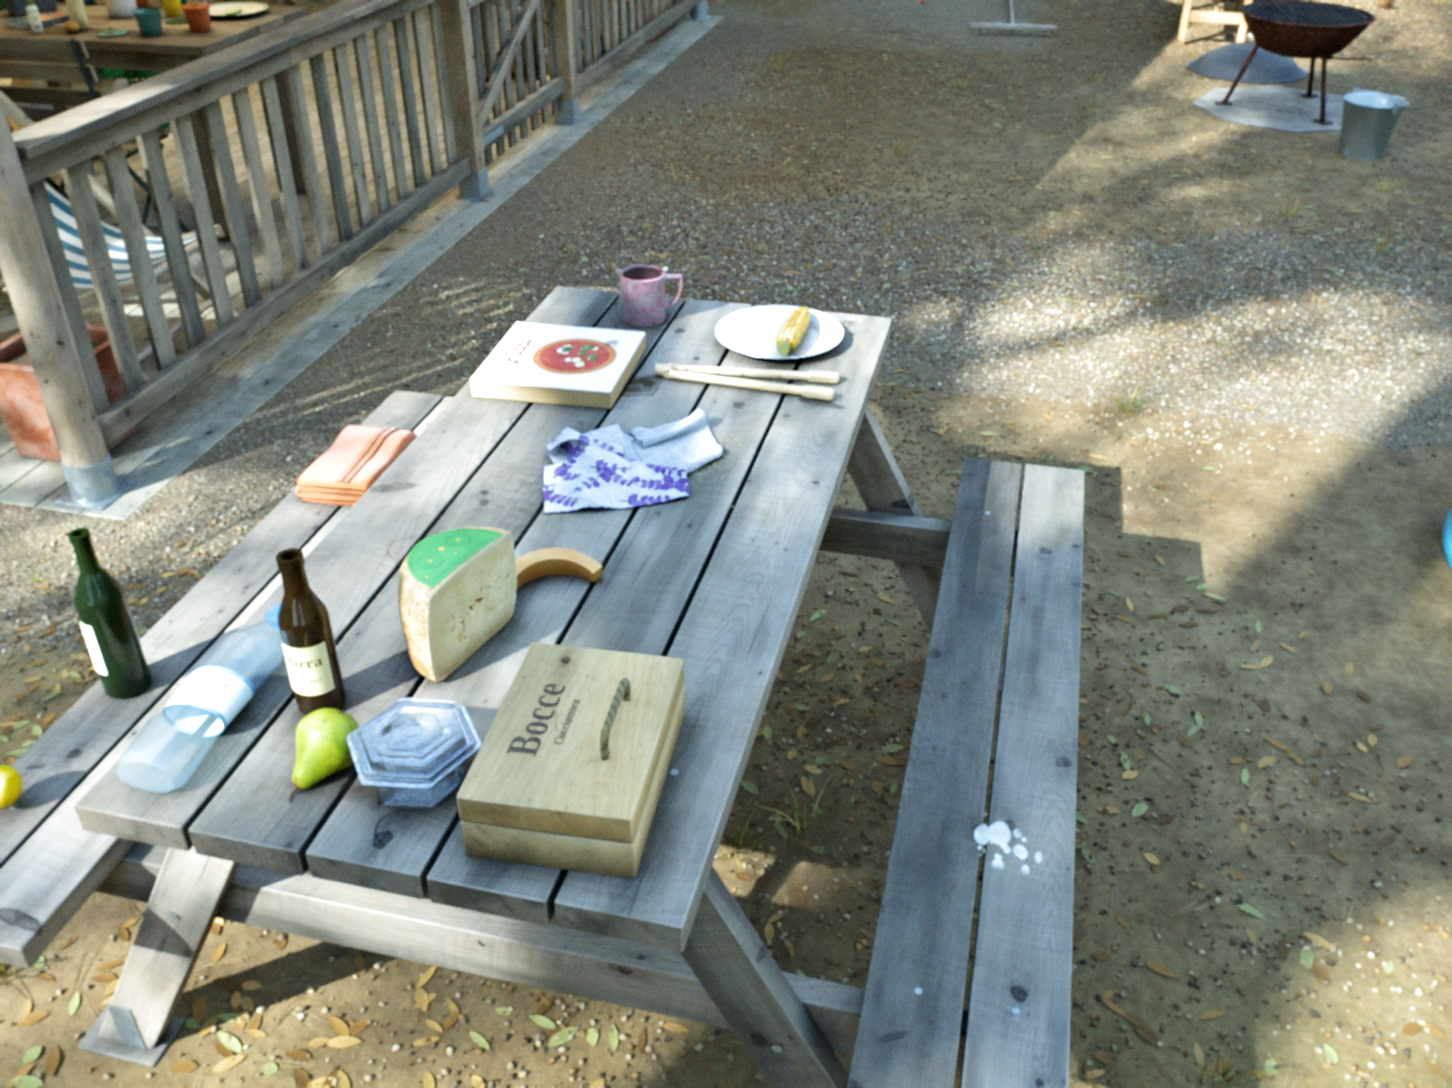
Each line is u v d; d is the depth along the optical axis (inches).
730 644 67.22
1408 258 192.58
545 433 86.60
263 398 155.19
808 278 186.79
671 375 92.92
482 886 53.56
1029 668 84.16
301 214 210.75
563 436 82.59
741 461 83.34
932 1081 59.05
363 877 55.07
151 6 206.13
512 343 95.44
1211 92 273.17
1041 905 67.64
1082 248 196.25
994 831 72.01
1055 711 80.58
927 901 67.89
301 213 211.16
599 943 67.60
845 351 97.34
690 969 66.20
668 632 68.10
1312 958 85.70
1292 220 206.46
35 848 71.22
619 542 76.67
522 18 227.70
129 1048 80.18
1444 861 92.68
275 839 55.80
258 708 63.06
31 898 68.24
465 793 53.19
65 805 73.98
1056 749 77.67
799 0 358.64
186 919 71.39
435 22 198.69
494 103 223.80
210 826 56.46
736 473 82.05
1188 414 150.89
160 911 71.60
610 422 87.89
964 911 67.32
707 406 89.84
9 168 116.76
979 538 97.19
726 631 68.15
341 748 57.76
